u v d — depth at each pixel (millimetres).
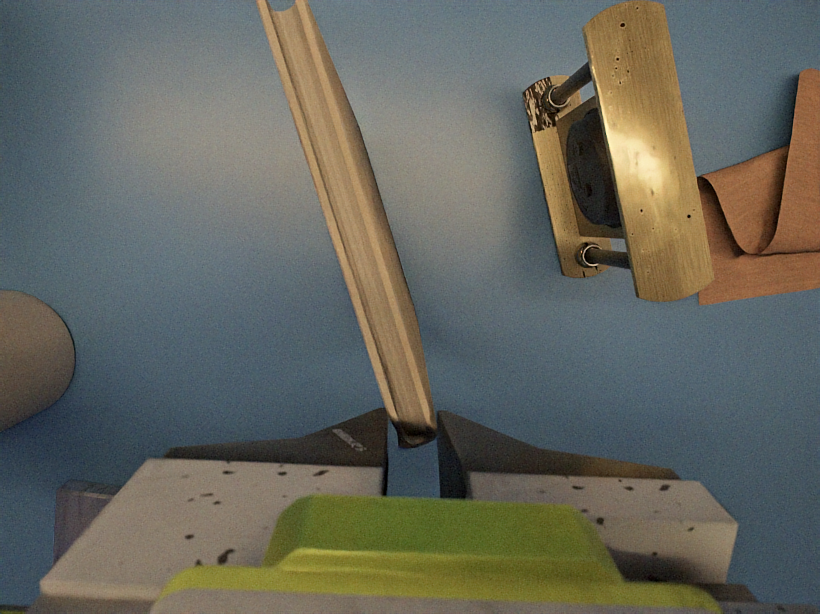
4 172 306
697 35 299
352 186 135
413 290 317
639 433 329
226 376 323
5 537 335
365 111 303
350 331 320
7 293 304
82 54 298
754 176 292
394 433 328
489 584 51
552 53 300
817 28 299
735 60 301
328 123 133
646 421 328
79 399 324
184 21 297
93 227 311
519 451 106
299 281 316
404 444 141
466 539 54
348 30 298
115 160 306
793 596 344
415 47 299
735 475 333
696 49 300
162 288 316
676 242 210
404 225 312
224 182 308
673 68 201
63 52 298
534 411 327
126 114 303
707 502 84
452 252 314
